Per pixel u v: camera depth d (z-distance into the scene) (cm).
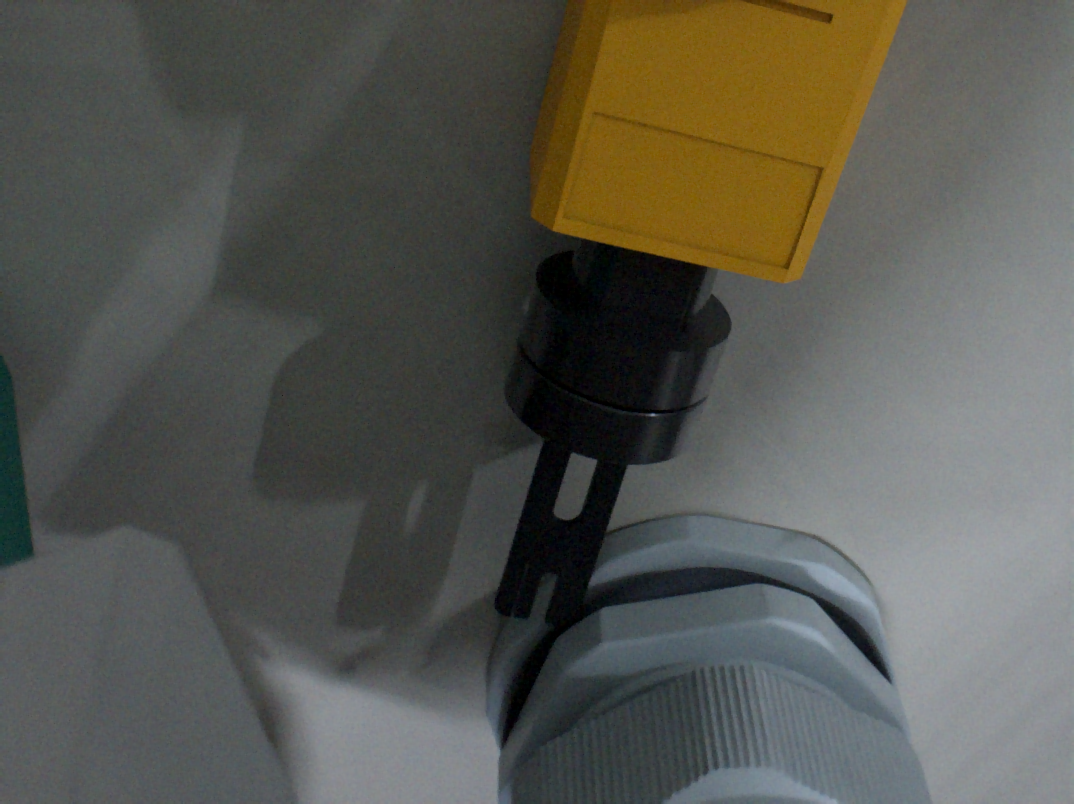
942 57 17.1
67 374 17.3
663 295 15.9
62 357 17.2
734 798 15.2
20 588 6.1
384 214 17.0
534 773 16.4
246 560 18.4
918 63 17.0
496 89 16.6
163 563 6.3
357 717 19.4
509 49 16.5
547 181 15.1
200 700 6.0
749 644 17.5
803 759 15.7
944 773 20.7
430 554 18.6
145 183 16.6
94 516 17.9
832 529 19.1
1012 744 20.7
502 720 18.5
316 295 17.2
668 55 14.6
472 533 18.6
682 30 14.5
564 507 18.6
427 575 18.7
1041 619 20.0
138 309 17.1
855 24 14.7
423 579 18.7
